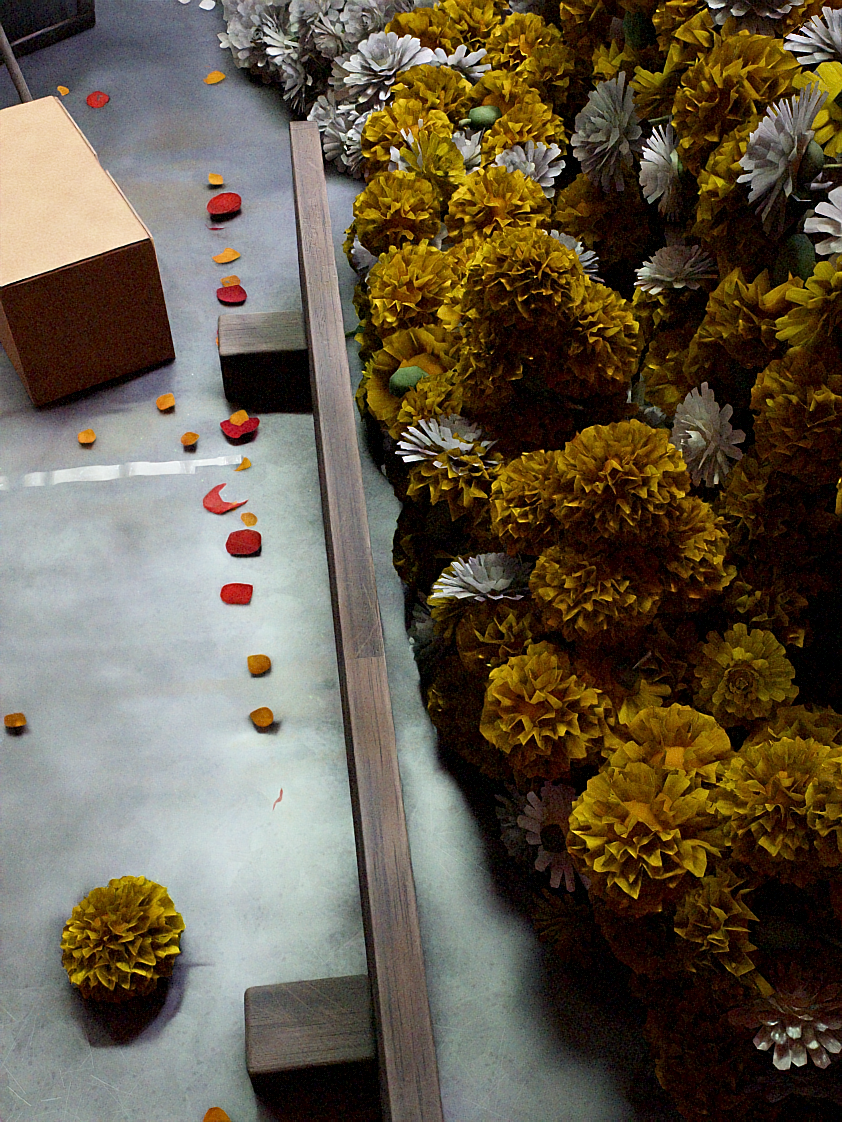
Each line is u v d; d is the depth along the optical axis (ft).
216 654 1.894
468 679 1.703
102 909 1.537
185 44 2.908
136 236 2.045
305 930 1.639
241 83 2.818
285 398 2.223
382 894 1.271
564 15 1.981
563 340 1.561
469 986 1.599
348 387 1.705
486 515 1.571
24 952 1.613
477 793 1.764
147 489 2.089
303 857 1.700
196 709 1.836
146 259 2.072
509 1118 1.504
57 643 1.900
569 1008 1.585
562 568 1.352
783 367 1.342
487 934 1.641
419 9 2.197
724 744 1.330
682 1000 1.422
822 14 1.512
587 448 1.339
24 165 2.153
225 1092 1.515
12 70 2.623
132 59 2.865
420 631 1.796
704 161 1.515
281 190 2.585
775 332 1.395
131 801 1.745
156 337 2.211
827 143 1.399
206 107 2.758
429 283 1.776
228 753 1.793
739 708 1.419
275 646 1.905
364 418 2.099
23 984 1.588
